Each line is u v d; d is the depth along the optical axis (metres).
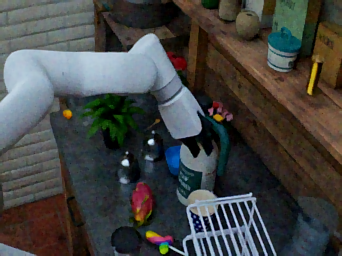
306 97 0.979
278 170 1.406
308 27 1.094
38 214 2.428
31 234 2.311
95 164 1.412
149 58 0.914
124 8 1.749
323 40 1.018
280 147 1.375
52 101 0.769
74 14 2.049
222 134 1.135
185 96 1.018
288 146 1.336
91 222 1.221
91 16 2.095
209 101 1.156
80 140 1.501
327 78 1.033
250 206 1.320
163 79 0.994
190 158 1.210
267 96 1.393
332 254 1.189
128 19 1.765
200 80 1.781
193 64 1.745
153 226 1.230
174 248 1.152
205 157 1.205
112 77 0.856
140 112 1.497
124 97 1.467
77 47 2.142
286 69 1.055
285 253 1.185
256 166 1.468
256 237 1.226
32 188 2.438
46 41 2.047
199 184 1.241
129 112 1.434
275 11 1.179
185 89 1.032
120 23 1.797
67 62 0.833
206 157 1.206
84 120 1.592
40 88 0.740
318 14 1.087
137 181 1.368
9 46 1.964
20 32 1.955
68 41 2.105
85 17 2.082
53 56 0.821
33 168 2.372
